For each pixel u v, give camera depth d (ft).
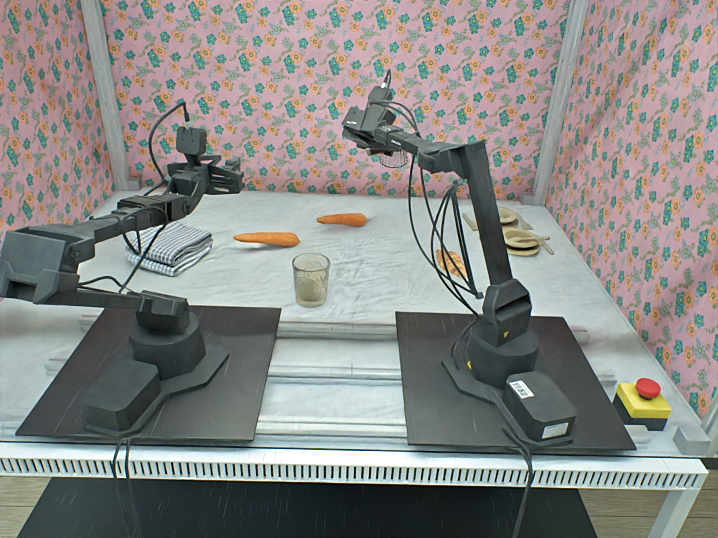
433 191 6.261
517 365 3.253
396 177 6.176
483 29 5.440
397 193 6.269
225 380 3.328
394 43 5.495
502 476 3.043
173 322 3.232
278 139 5.955
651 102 4.057
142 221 2.839
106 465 2.970
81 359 3.437
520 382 3.161
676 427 3.316
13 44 4.183
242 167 6.103
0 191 4.088
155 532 4.465
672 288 3.716
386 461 3.011
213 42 5.475
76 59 5.135
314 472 3.011
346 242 5.236
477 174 3.178
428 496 4.875
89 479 4.875
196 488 4.843
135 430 2.921
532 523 4.686
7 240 2.298
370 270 4.795
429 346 3.705
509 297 3.258
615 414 3.221
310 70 5.613
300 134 5.930
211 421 3.037
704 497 5.889
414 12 5.360
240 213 5.701
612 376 3.574
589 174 5.073
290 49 5.514
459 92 5.732
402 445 3.102
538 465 3.033
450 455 3.067
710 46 3.403
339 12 5.354
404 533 4.553
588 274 4.901
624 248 4.382
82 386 3.230
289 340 3.888
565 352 3.712
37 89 4.520
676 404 3.490
